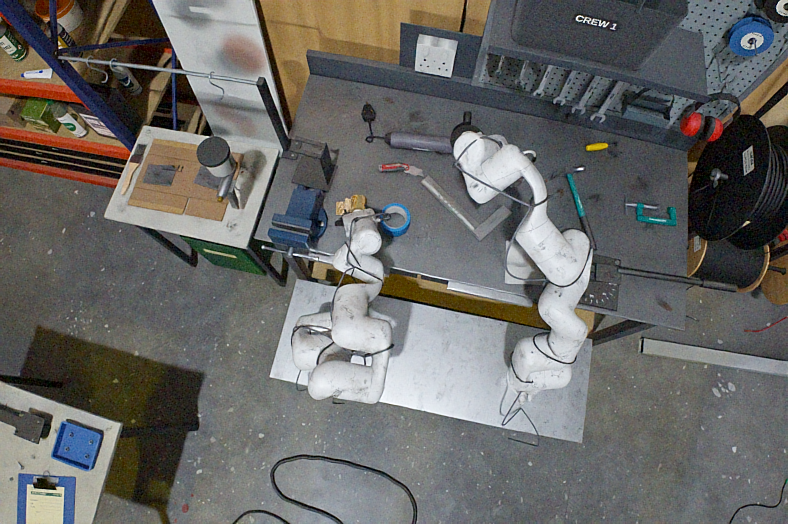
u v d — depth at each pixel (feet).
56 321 7.564
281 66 6.448
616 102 4.942
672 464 6.914
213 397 7.225
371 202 5.169
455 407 4.986
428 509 6.758
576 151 5.370
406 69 5.312
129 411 7.144
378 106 5.541
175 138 5.829
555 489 6.833
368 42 5.705
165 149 5.761
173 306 7.654
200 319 7.592
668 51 3.708
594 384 7.295
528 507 6.760
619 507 6.740
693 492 6.780
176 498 6.769
